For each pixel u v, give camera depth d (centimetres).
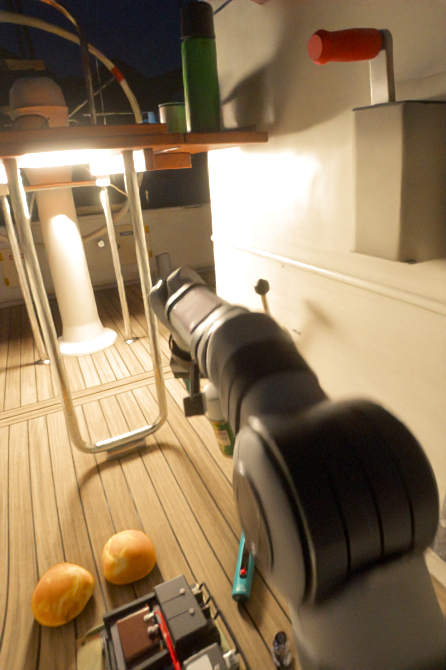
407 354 62.8
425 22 47.4
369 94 57.7
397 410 67.4
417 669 11.7
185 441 99.8
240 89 89.6
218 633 53.9
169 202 283.7
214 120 83.0
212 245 271.0
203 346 23.0
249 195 96.5
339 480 12.7
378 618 11.9
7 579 66.5
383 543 12.6
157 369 93.8
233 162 100.1
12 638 58.1
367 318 69.1
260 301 102.9
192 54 77.4
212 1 91.0
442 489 61.4
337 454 13.3
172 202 282.1
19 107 120.9
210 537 73.5
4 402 122.8
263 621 58.1
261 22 76.4
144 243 82.5
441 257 52.6
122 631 52.6
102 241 234.7
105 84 151.5
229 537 73.3
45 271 228.7
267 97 81.1
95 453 93.9
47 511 81.2
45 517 79.6
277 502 12.7
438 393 58.8
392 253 52.8
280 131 79.8
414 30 48.8
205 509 79.7
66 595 58.6
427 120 44.7
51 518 79.4
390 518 12.6
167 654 50.0
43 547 72.7
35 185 127.5
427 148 46.0
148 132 68.6
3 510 81.4
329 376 82.9
